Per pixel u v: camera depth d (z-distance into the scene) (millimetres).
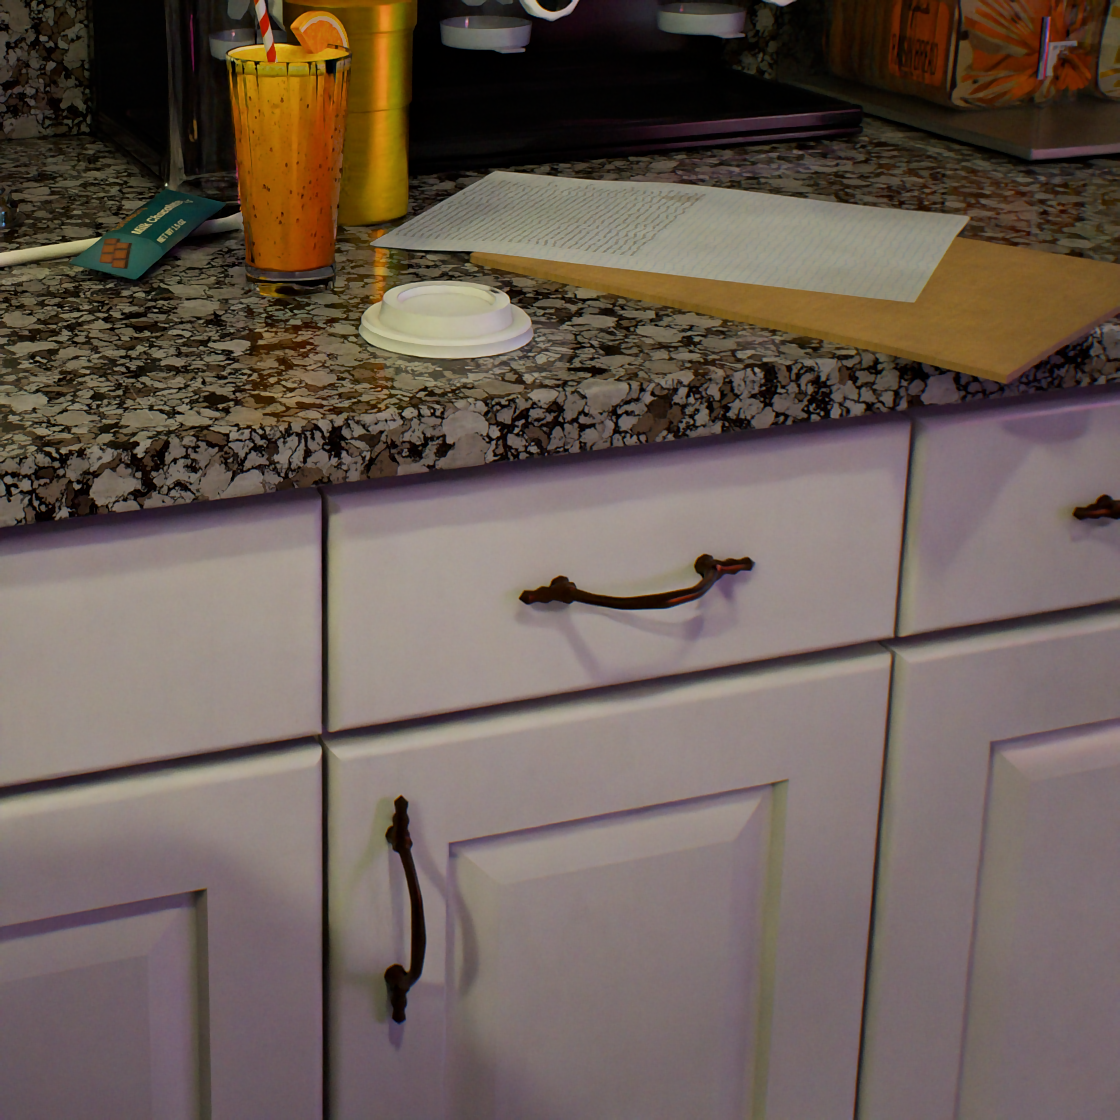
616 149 1277
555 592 865
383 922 893
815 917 968
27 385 849
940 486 923
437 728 882
